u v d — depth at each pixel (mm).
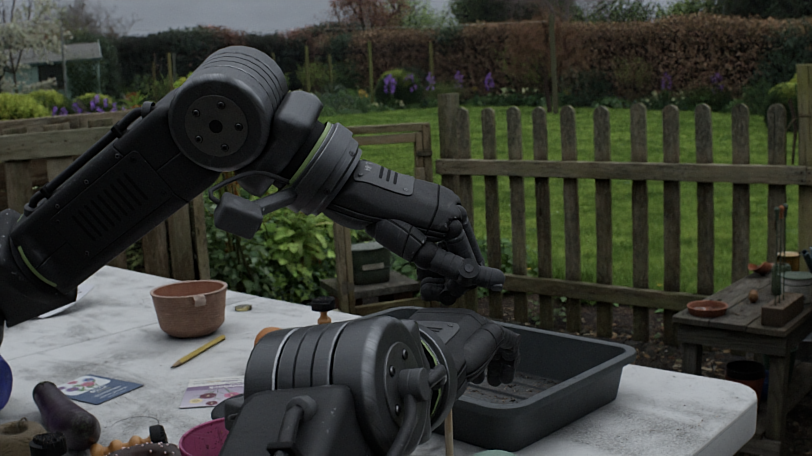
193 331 1273
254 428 360
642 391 958
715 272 4770
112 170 567
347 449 356
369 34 27009
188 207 3826
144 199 576
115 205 580
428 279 611
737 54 19021
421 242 563
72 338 1318
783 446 2230
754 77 18802
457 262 563
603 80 20973
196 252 3771
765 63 18451
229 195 514
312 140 558
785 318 2151
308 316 1391
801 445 2443
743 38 18742
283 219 4633
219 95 528
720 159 10670
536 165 3729
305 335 402
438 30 25194
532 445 834
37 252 600
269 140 572
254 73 546
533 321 4058
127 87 24448
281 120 542
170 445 769
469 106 22755
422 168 4053
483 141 3940
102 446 837
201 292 1365
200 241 3730
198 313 1268
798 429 2558
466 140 4003
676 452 787
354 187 565
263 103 534
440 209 568
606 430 856
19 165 3402
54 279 610
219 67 536
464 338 518
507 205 7567
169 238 3681
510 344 558
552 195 8037
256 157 549
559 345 1010
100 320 1428
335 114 20300
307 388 375
